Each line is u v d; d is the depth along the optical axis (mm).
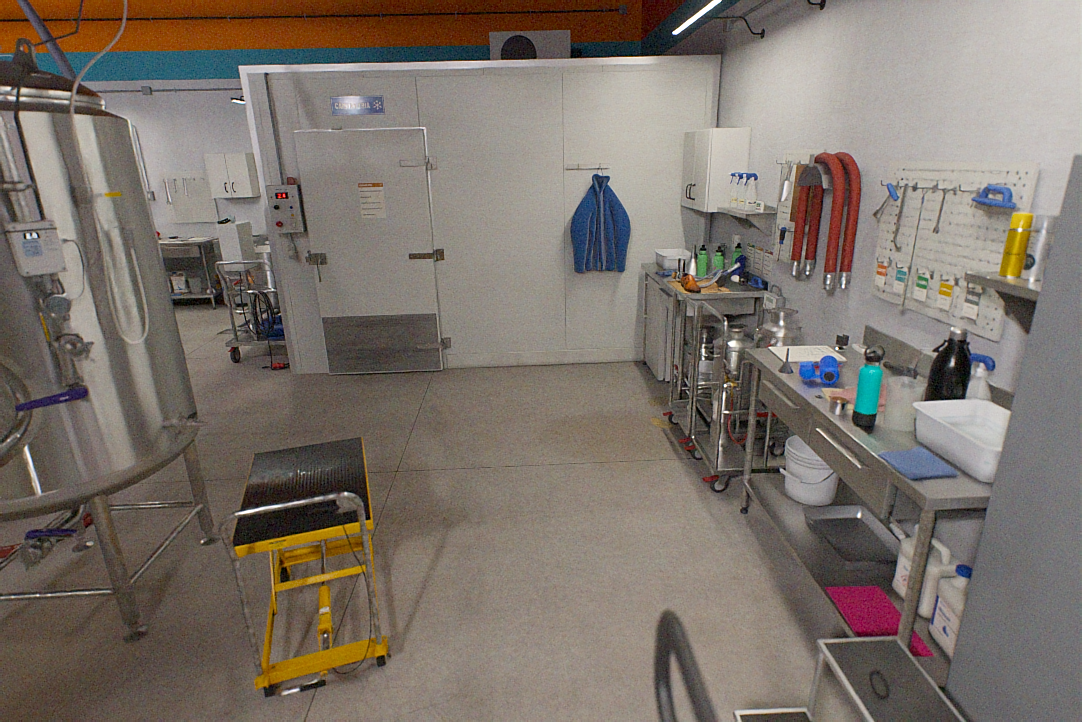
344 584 2738
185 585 2766
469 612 2546
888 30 2708
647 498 3345
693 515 3177
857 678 1585
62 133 1996
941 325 2437
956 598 1967
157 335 2401
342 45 7592
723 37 4766
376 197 4930
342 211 4955
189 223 8197
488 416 4466
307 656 2209
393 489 3513
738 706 2084
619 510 3240
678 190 5100
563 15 7584
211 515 3051
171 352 2495
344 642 2409
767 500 2934
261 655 2359
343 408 4689
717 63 4800
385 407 4684
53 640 2473
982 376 2054
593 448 3932
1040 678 1504
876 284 2752
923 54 2487
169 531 3178
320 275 5033
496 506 3311
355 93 4765
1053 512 1445
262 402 4855
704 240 5241
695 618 2478
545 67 4760
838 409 2186
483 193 5043
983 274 1961
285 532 2047
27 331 2003
